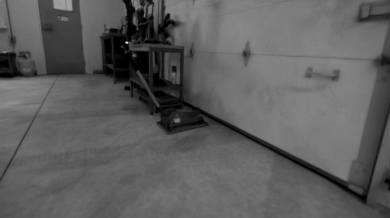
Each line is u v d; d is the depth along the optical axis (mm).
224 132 1783
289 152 1349
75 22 4836
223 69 1883
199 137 1650
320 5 1106
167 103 2175
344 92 1042
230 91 1822
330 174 1132
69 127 1715
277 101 1398
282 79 1350
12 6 4140
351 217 891
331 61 1083
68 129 1673
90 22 5017
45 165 1157
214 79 2019
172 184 1049
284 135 1372
